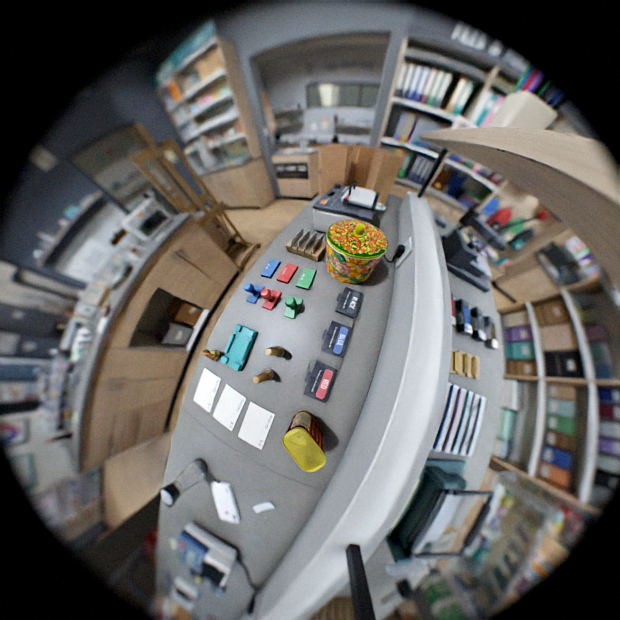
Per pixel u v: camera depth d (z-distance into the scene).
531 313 0.463
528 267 0.789
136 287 0.476
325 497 0.172
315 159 1.393
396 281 0.339
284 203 2.055
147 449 0.715
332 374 0.271
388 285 0.358
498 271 1.149
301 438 0.177
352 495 0.122
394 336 0.254
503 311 0.751
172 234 0.570
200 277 0.957
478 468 0.164
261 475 0.203
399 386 0.174
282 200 2.110
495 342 0.263
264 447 0.228
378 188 0.446
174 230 0.569
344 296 0.330
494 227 0.864
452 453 0.187
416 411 0.157
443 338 0.192
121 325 0.428
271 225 1.792
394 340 0.248
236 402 0.259
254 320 0.327
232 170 1.233
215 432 0.233
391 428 0.151
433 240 0.281
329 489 0.180
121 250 0.443
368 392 0.265
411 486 0.114
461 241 0.289
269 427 0.243
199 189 1.572
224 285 1.281
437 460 0.191
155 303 0.836
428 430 0.145
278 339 0.311
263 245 1.629
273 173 1.584
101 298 0.362
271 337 0.312
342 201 0.328
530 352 0.454
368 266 0.280
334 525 0.100
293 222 0.463
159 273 0.600
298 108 1.220
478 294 0.356
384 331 0.314
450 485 0.120
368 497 0.114
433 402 0.159
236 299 0.349
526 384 0.443
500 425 0.464
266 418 0.250
